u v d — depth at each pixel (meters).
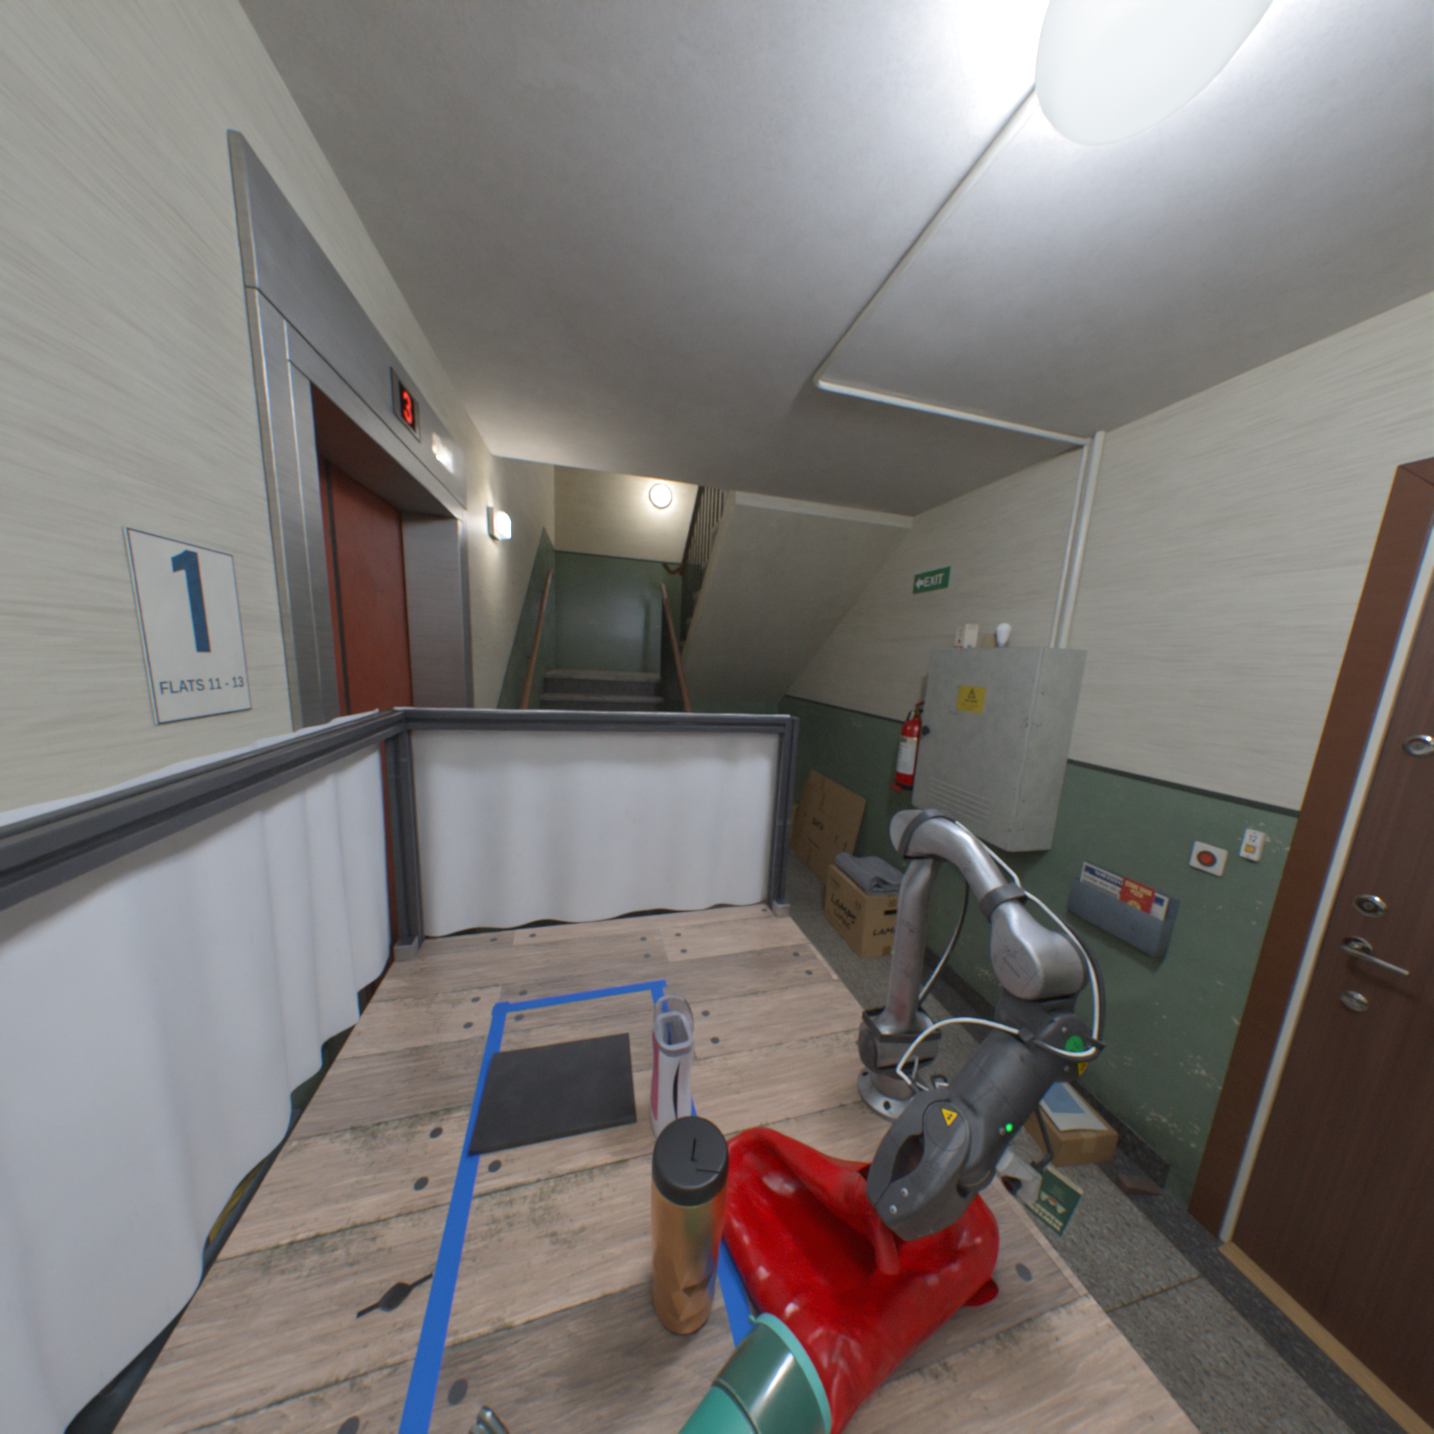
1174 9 0.526
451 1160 0.651
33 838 0.321
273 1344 0.474
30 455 0.438
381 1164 0.642
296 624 0.796
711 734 1.256
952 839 0.627
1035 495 2.026
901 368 1.432
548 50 0.718
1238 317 1.163
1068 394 1.517
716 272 1.114
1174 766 1.528
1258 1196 1.341
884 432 1.827
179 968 0.513
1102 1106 1.728
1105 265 1.038
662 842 1.293
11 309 0.423
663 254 1.072
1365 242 0.953
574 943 1.150
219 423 0.653
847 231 0.991
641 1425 0.436
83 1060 0.413
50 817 0.355
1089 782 1.794
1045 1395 0.468
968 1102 0.478
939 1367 0.483
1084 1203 1.490
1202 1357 1.163
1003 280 1.092
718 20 0.674
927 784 2.357
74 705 0.476
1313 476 1.234
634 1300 0.520
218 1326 0.484
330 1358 0.467
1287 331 1.200
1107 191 0.881
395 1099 0.734
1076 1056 0.476
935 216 0.940
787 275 1.111
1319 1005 1.230
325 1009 0.829
